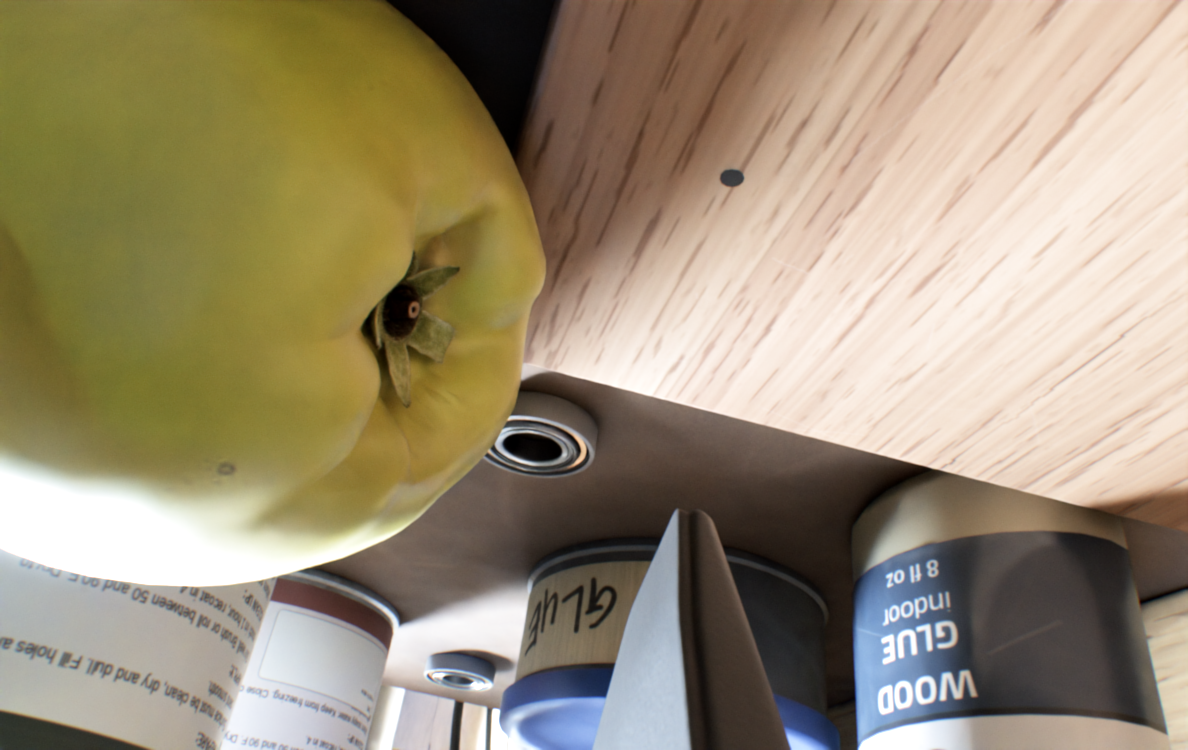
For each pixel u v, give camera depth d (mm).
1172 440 169
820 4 107
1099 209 127
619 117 123
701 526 70
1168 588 263
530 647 287
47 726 169
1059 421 169
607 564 279
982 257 137
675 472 243
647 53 115
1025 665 187
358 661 338
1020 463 182
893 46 110
